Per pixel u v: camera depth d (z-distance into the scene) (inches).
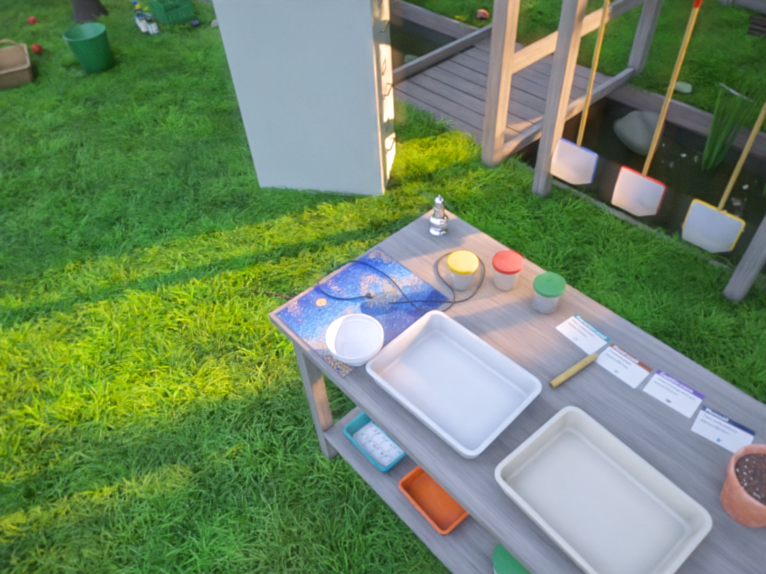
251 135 112.78
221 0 94.39
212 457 79.34
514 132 132.55
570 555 40.11
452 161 123.88
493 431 47.70
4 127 143.84
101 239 112.47
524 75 150.84
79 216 119.07
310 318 57.29
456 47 160.54
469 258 57.53
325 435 72.24
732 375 84.09
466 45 162.91
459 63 157.23
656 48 154.66
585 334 54.23
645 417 48.05
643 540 41.22
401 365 52.72
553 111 101.77
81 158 132.95
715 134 127.22
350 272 61.45
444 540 62.79
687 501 41.03
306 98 104.78
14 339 96.55
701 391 49.48
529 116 136.91
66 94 153.52
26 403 86.47
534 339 54.19
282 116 108.42
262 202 119.24
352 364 51.45
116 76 156.96
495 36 103.47
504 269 56.25
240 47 99.79
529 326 55.28
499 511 43.31
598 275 99.46
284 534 71.60
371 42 95.14
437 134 132.98
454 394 50.32
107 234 113.96
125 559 70.28
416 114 139.93
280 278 103.72
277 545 70.80
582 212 110.30
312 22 94.42
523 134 127.07
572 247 103.29
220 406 85.37
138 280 103.54
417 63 153.49
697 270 99.24
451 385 50.97
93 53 159.54
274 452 79.93
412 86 149.72
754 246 86.97
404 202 116.08
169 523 72.67
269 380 87.19
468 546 62.23
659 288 95.82
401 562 67.81
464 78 151.46
